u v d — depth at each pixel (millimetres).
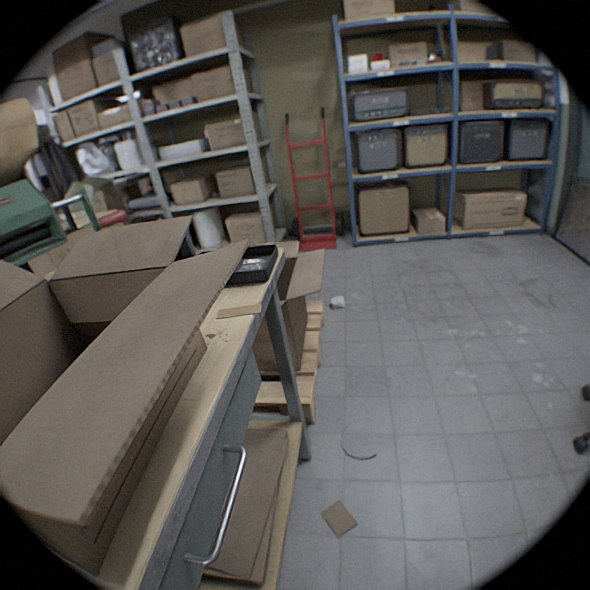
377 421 1276
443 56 2368
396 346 1654
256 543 692
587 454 928
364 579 794
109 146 2796
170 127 2984
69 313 461
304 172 3108
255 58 2551
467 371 1417
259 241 2987
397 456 1125
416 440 1167
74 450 141
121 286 418
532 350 1443
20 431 169
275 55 2580
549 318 1615
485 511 886
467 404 1262
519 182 2797
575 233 2128
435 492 981
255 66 2652
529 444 1044
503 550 761
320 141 2699
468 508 909
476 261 2316
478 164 2388
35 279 421
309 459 1174
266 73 2673
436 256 2493
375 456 1142
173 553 274
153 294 306
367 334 1781
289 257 1596
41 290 420
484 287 1995
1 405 338
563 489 857
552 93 2065
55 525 184
